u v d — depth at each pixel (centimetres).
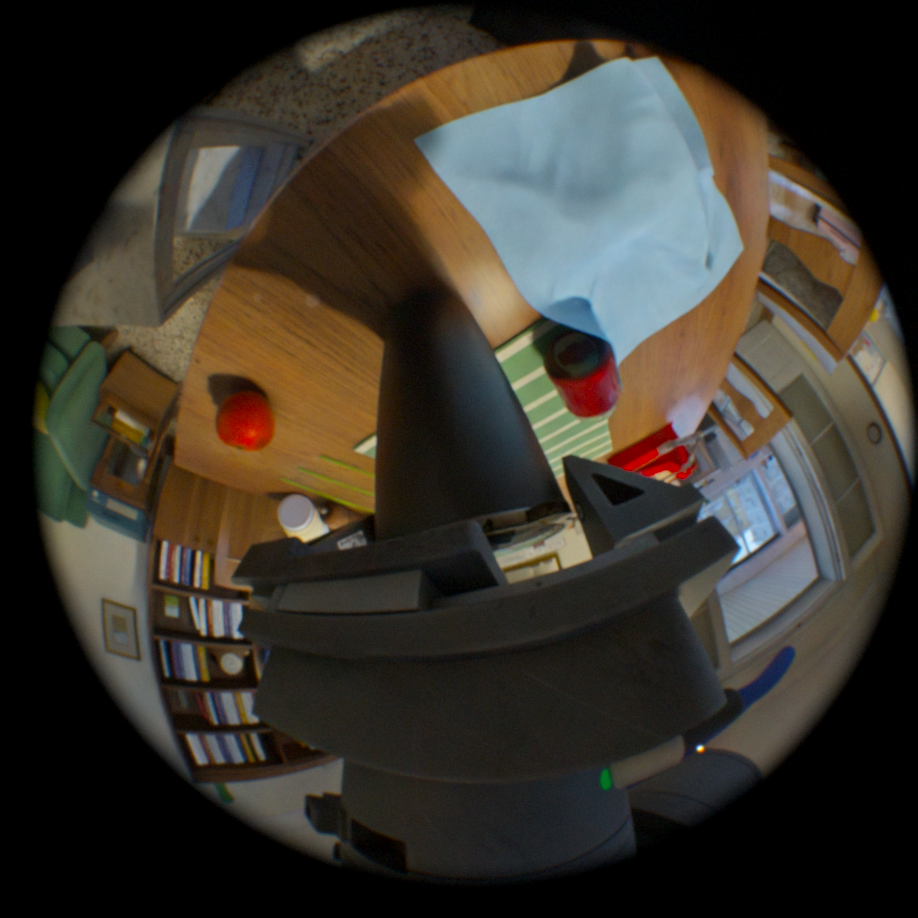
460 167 8.9
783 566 144.7
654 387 34.3
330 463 32.2
